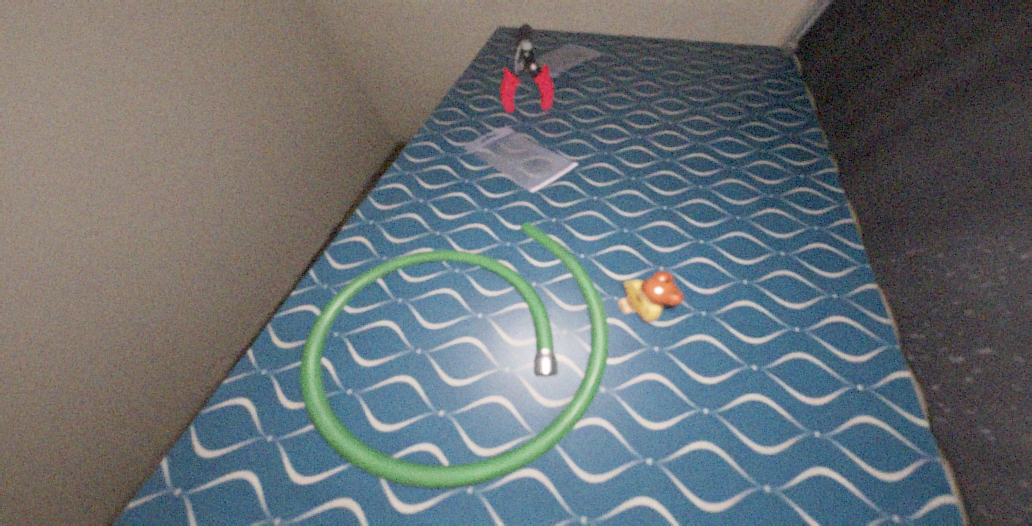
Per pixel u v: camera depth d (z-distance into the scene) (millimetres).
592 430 262
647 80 563
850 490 237
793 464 247
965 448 239
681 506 233
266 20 816
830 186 412
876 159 373
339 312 317
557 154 455
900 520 227
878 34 427
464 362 294
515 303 326
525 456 240
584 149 461
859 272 341
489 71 589
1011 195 249
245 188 858
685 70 581
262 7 799
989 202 261
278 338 309
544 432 251
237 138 810
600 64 597
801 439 256
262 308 991
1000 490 219
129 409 713
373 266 354
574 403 261
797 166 434
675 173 430
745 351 296
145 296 696
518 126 494
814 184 415
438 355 298
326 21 977
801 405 270
